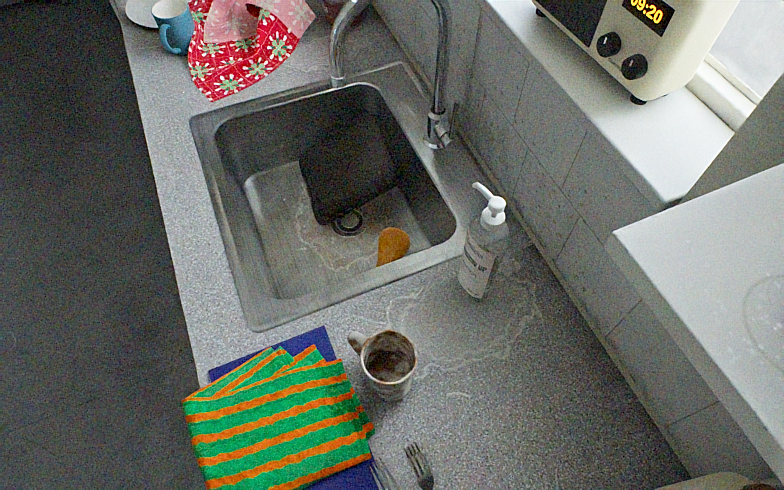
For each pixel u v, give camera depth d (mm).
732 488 515
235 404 692
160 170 961
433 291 832
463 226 900
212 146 993
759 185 327
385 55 1156
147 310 1793
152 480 1498
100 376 1663
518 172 864
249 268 846
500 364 767
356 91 1117
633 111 620
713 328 272
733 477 525
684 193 552
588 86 643
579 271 788
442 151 996
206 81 1095
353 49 1166
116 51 2557
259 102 1062
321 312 808
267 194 1148
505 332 795
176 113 1044
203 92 1077
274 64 1130
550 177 774
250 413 686
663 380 682
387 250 1013
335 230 1097
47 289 1830
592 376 759
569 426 719
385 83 1101
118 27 2663
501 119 857
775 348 267
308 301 815
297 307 809
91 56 2533
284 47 1147
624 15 572
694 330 272
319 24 1215
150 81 1095
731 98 602
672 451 703
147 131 1015
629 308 698
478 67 870
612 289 721
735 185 327
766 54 569
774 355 265
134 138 2237
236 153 1103
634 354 725
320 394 705
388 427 714
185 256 859
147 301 1812
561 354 777
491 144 924
